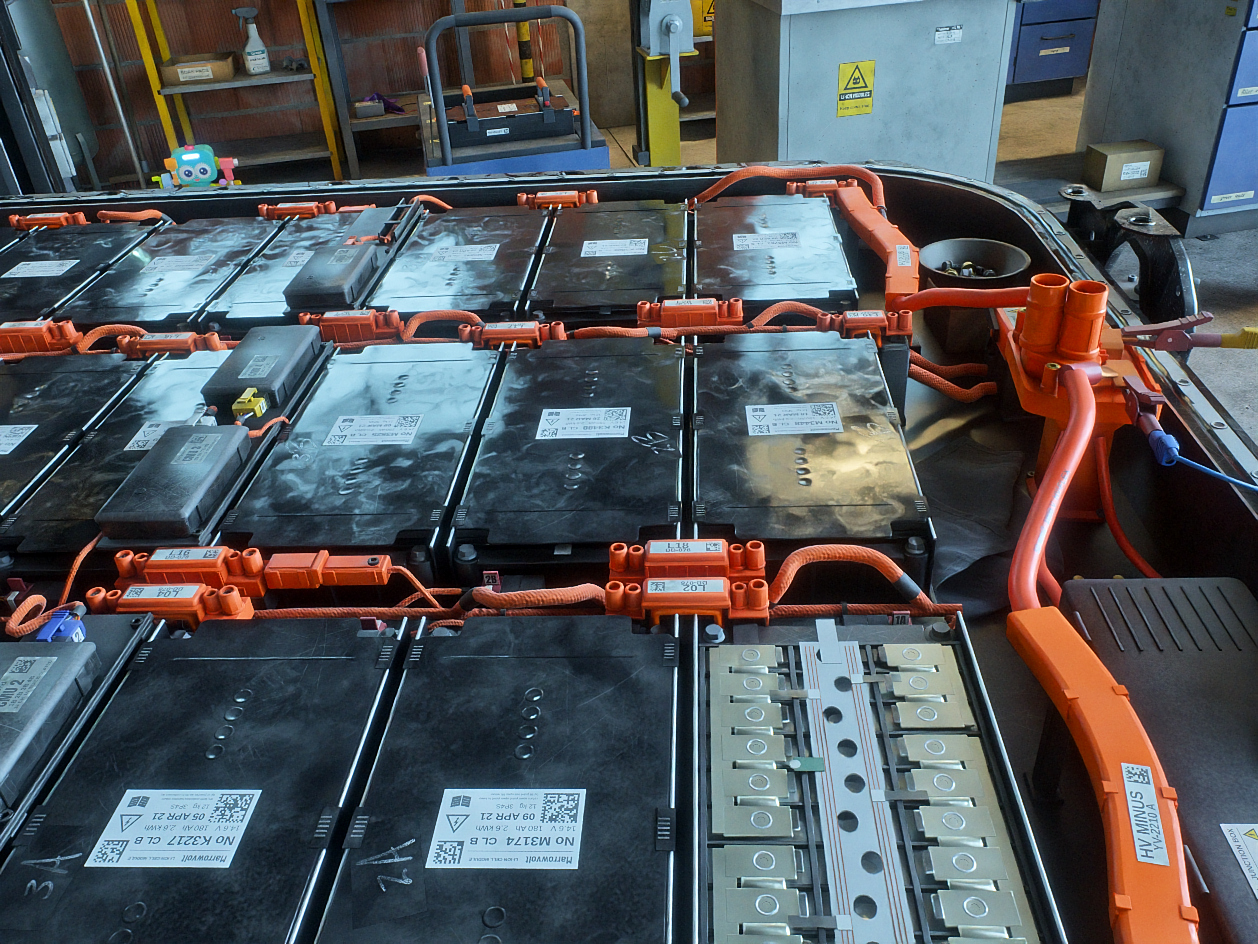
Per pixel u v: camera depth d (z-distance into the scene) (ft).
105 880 1.756
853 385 3.043
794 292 3.630
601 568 2.567
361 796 1.973
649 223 4.308
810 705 2.033
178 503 2.554
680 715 2.220
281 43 15.084
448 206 4.796
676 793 1.940
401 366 3.329
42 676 2.053
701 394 3.053
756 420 2.906
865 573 2.476
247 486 2.860
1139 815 1.716
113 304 3.918
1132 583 2.348
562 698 2.049
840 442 2.784
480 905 1.673
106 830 1.844
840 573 2.536
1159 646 2.170
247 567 2.472
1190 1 10.629
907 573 2.467
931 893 1.691
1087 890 2.036
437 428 2.979
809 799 1.847
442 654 2.177
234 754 1.978
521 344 3.555
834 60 9.596
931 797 1.827
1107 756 1.823
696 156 15.020
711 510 2.556
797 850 1.751
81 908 1.713
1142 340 2.947
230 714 2.067
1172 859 1.645
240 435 2.838
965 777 1.863
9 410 3.236
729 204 4.446
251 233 4.507
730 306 3.535
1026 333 2.882
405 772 1.915
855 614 2.368
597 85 16.226
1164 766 1.915
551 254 4.079
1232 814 1.820
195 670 2.182
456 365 3.311
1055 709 2.092
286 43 15.097
